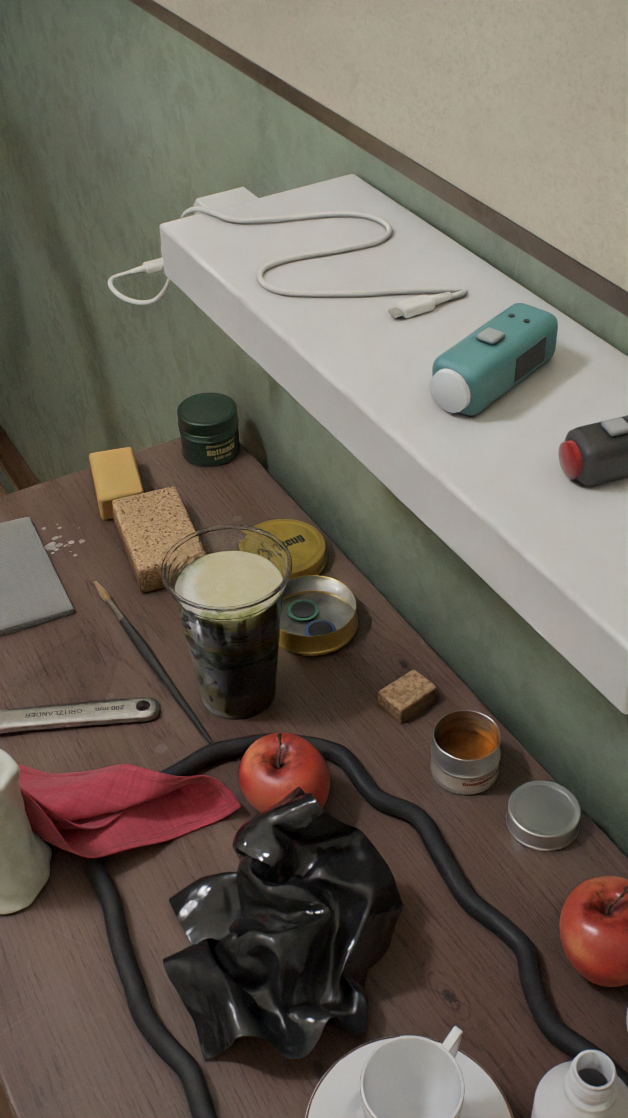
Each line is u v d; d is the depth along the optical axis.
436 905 0.868
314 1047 0.791
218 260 0.835
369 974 0.829
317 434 1.166
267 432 1.275
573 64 0.692
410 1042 0.719
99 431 1.866
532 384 0.707
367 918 0.815
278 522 1.174
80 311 1.736
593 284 0.739
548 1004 0.795
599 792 0.933
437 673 1.039
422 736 0.987
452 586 1.029
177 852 0.908
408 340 0.748
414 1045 0.721
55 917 0.870
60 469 2.191
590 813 0.955
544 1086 0.666
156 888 0.885
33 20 1.489
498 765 0.945
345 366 0.728
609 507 0.620
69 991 0.826
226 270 0.823
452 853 0.901
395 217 0.877
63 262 1.728
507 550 0.607
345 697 1.021
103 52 1.321
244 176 1.116
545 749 0.984
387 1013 0.807
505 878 0.883
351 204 0.895
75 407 1.946
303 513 1.208
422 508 0.671
